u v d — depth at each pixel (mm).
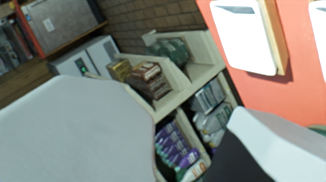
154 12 2571
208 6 517
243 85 546
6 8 3110
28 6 3043
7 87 3375
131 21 3029
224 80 2002
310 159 51
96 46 3454
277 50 387
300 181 51
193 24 2207
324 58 320
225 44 445
